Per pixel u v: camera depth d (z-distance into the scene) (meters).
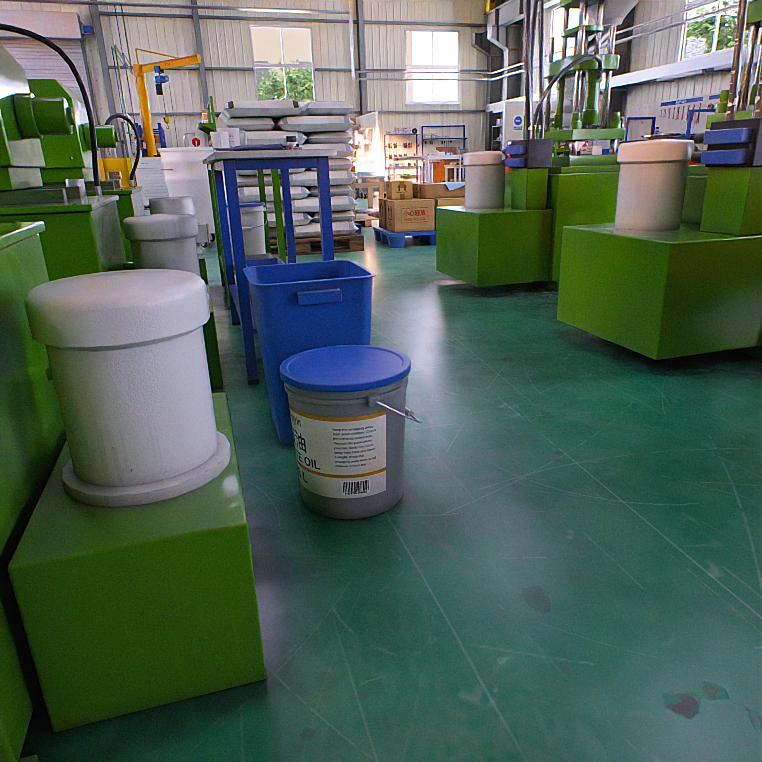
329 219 2.277
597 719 0.926
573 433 1.881
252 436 1.934
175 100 17.329
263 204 4.102
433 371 2.478
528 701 0.960
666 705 0.946
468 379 2.375
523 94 18.489
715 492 1.531
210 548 0.907
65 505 0.977
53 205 1.952
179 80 17.211
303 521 1.462
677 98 12.817
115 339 0.886
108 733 0.930
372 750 0.888
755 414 1.975
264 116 5.497
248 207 4.009
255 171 5.552
